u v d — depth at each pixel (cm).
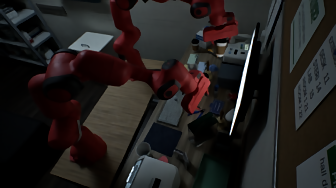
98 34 224.5
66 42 277.8
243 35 152.2
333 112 21.5
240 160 92.7
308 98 28.8
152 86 82.1
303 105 30.0
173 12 172.2
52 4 226.5
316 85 27.2
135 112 127.7
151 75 84.9
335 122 20.7
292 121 33.6
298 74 36.7
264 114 67.8
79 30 244.6
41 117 228.9
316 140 23.7
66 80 57.8
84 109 230.1
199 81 89.9
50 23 257.2
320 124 23.7
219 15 96.0
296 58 40.3
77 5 211.8
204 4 92.9
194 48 157.4
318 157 22.0
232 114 112.7
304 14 42.7
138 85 144.1
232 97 122.3
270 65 77.6
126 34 122.3
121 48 118.4
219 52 113.8
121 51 119.7
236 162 98.0
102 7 200.0
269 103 63.8
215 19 97.7
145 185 76.3
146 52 227.6
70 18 233.3
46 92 57.1
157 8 175.4
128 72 68.5
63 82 57.2
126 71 67.2
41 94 64.3
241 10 147.9
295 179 26.9
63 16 235.5
